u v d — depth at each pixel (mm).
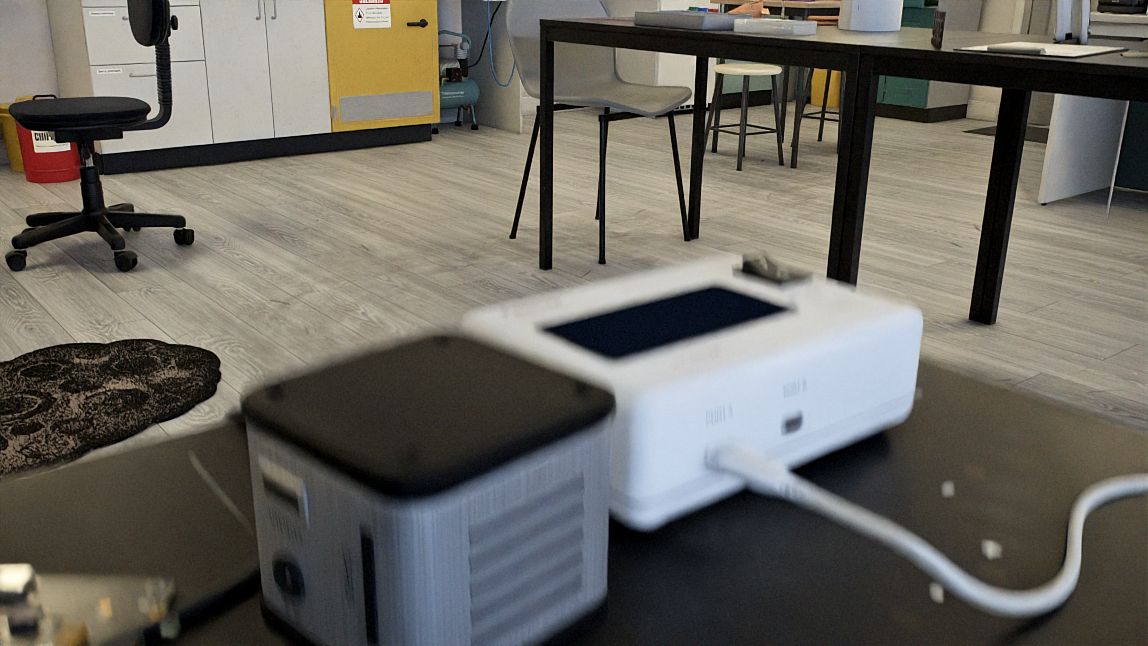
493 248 3402
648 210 3957
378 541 191
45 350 2450
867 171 2210
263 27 4649
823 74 6914
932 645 243
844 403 324
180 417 2119
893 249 3456
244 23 4592
